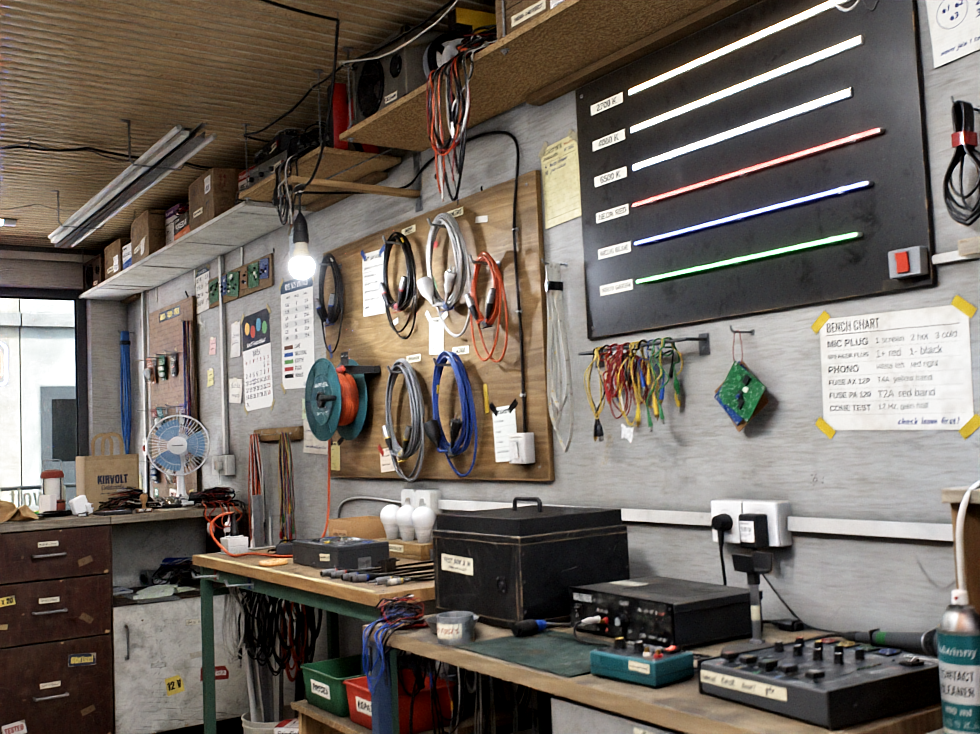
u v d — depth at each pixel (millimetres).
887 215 1845
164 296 5348
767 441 2086
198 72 3149
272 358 4177
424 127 2919
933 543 1786
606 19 2210
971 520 1363
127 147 3892
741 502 2087
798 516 2022
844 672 1435
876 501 1878
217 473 4571
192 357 4919
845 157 1918
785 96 2033
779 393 2061
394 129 2926
